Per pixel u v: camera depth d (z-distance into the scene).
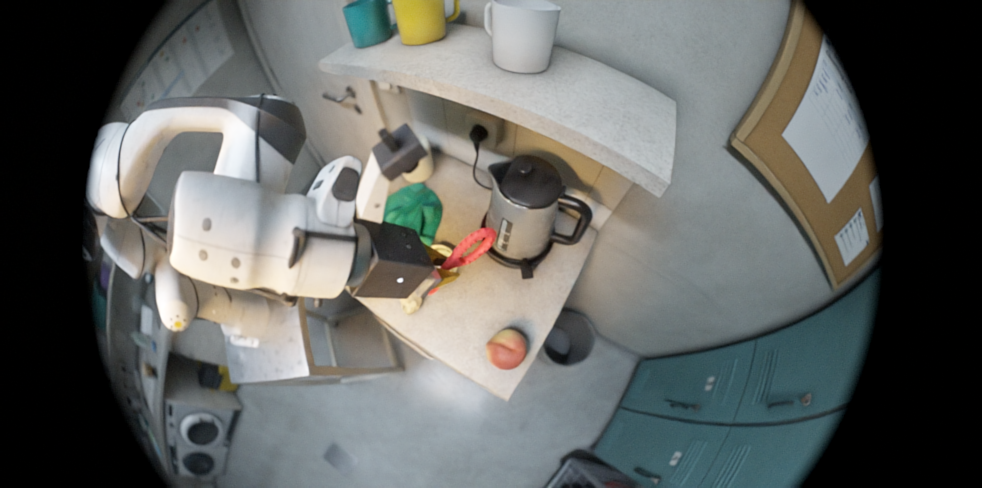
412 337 0.554
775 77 0.111
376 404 1.225
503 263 0.609
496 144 0.577
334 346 1.356
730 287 0.483
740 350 0.528
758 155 0.226
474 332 0.561
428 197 0.696
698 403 0.593
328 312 1.443
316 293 0.195
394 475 1.030
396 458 1.085
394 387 1.275
